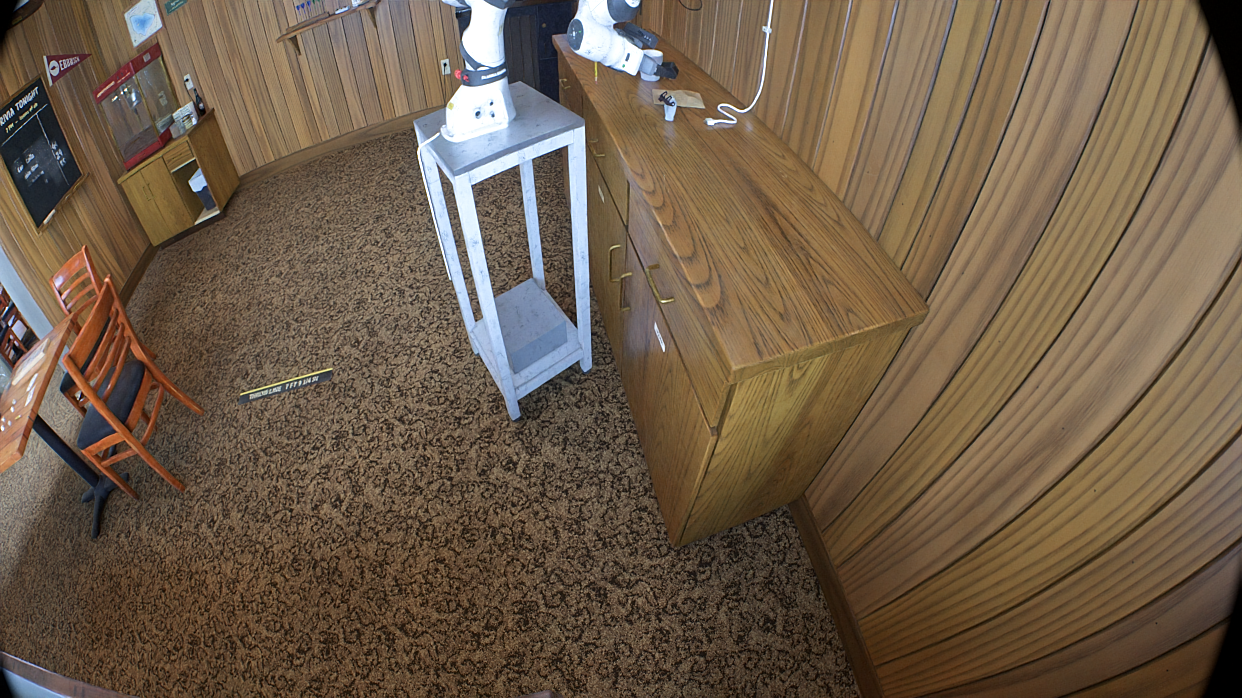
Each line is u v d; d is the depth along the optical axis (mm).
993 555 591
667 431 1117
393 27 2711
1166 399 244
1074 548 404
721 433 814
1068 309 414
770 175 985
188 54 2016
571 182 1200
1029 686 455
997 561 579
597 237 1626
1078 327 398
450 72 3122
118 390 1072
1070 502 420
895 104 698
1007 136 467
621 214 1209
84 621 821
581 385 1738
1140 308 282
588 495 1466
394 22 2683
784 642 1155
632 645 1174
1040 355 480
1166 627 194
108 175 1825
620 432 1614
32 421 651
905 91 662
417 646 1137
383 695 1031
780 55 1026
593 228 1676
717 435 820
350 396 1686
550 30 2663
